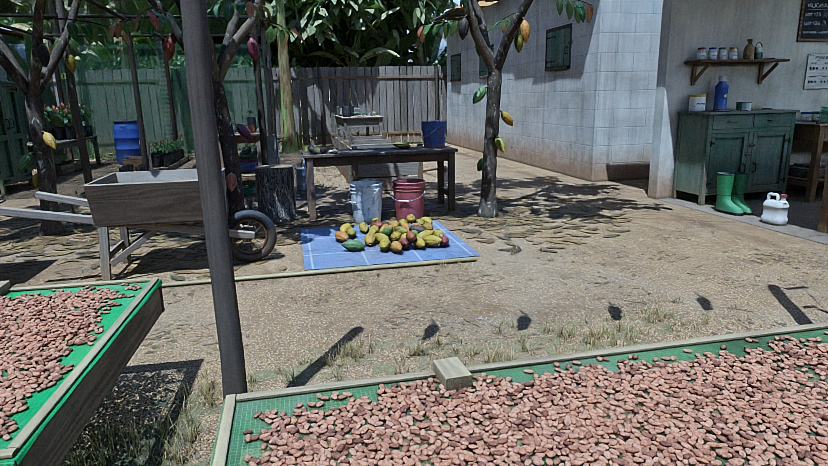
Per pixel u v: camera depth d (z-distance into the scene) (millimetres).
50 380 1440
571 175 7868
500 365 1515
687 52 5765
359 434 1221
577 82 7528
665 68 5775
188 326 2911
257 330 2841
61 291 2115
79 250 4475
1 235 5027
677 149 5951
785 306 3001
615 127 7256
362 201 5112
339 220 5365
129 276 3774
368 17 16464
